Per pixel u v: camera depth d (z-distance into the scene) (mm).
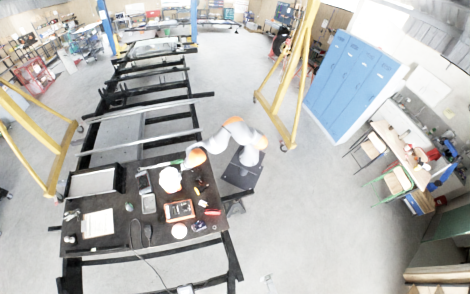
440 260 1228
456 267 641
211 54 4498
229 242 1062
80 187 1007
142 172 1254
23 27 2469
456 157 1327
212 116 2674
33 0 2558
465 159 1459
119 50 4152
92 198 969
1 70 2024
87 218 937
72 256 730
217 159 2156
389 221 1743
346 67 1967
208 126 2517
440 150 1797
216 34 6283
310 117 3041
